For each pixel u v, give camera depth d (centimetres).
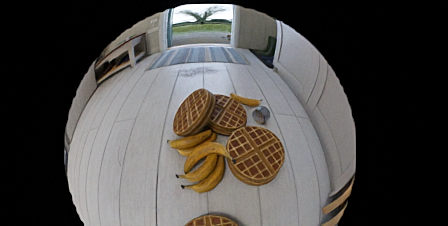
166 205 35.5
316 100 41.1
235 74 71.1
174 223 32.9
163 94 59.9
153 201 35.7
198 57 85.6
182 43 126.9
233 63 81.2
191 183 39.2
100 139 46.7
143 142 45.9
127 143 45.6
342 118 22.2
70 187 24.7
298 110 58.3
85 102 66.1
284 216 33.2
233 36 97.9
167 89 62.1
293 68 52.4
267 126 50.6
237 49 107.8
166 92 60.7
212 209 35.5
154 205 35.1
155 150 44.3
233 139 38.0
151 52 106.0
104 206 31.6
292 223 31.4
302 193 36.6
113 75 93.4
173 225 32.5
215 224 29.9
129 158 42.4
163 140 46.3
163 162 42.2
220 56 87.6
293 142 47.3
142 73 77.3
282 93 64.9
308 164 42.3
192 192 37.8
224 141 46.5
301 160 43.2
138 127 49.5
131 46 62.9
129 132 48.3
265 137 38.9
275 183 39.1
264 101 58.7
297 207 34.2
